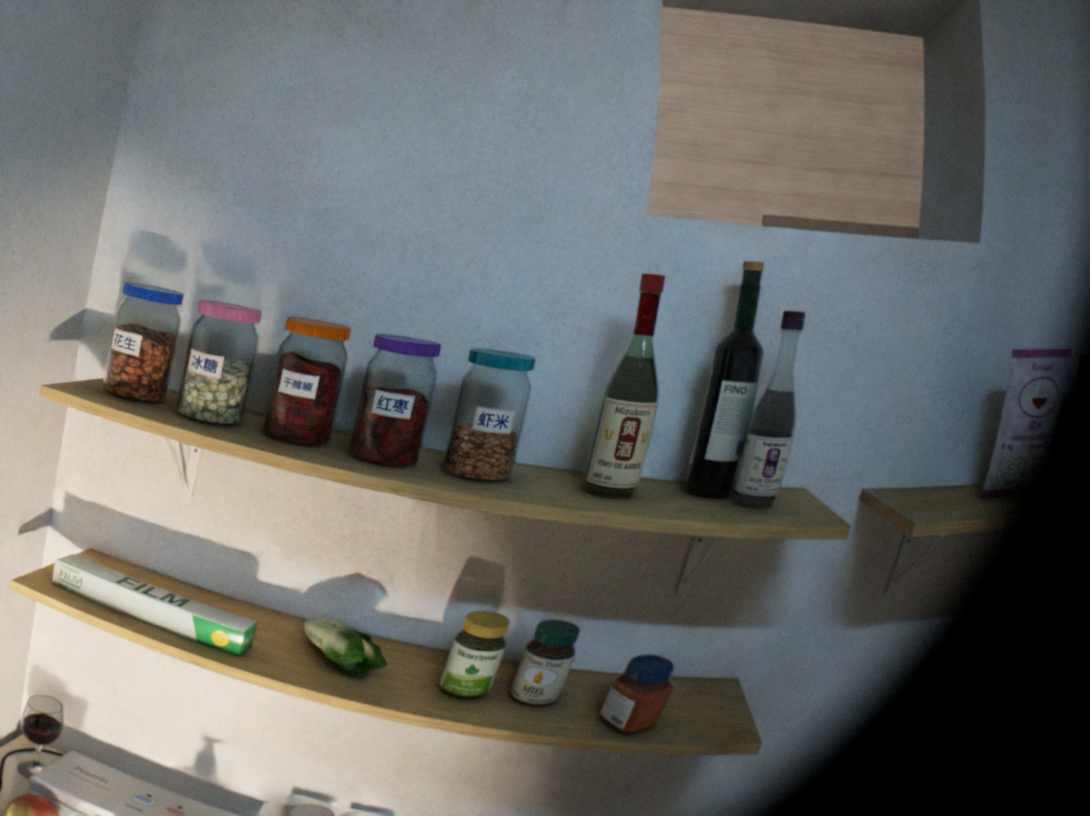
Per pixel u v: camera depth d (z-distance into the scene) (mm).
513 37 1187
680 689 783
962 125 910
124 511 1248
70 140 1289
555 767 852
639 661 745
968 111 890
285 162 1287
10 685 1190
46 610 1254
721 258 986
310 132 1282
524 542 997
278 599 1113
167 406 1133
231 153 1326
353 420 1147
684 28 3643
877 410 816
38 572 1099
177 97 1388
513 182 1140
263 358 1225
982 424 714
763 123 3372
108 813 909
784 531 673
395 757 958
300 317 1219
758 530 689
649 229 1042
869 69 3160
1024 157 775
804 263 928
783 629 778
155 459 1251
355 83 1271
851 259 895
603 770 817
